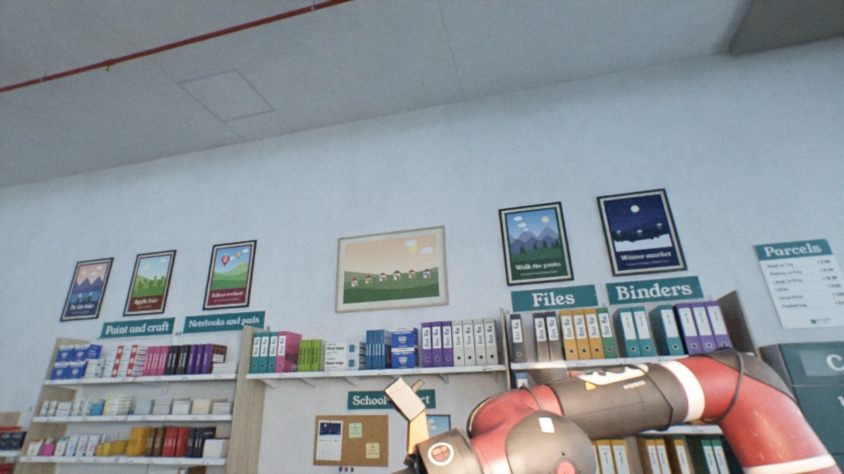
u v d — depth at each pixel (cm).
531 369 87.7
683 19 324.8
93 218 488.9
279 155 447.4
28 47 337.7
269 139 460.0
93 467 364.7
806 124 317.5
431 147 400.0
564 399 57.9
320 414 334.1
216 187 454.8
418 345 334.0
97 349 381.8
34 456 347.6
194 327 394.3
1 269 498.0
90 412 351.2
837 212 290.6
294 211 414.9
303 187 422.9
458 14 316.7
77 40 331.7
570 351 270.1
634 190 333.7
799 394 223.3
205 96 396.0
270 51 346.5
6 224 526.7
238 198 440.6
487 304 331.6
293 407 342.0
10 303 472.9
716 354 65.2
